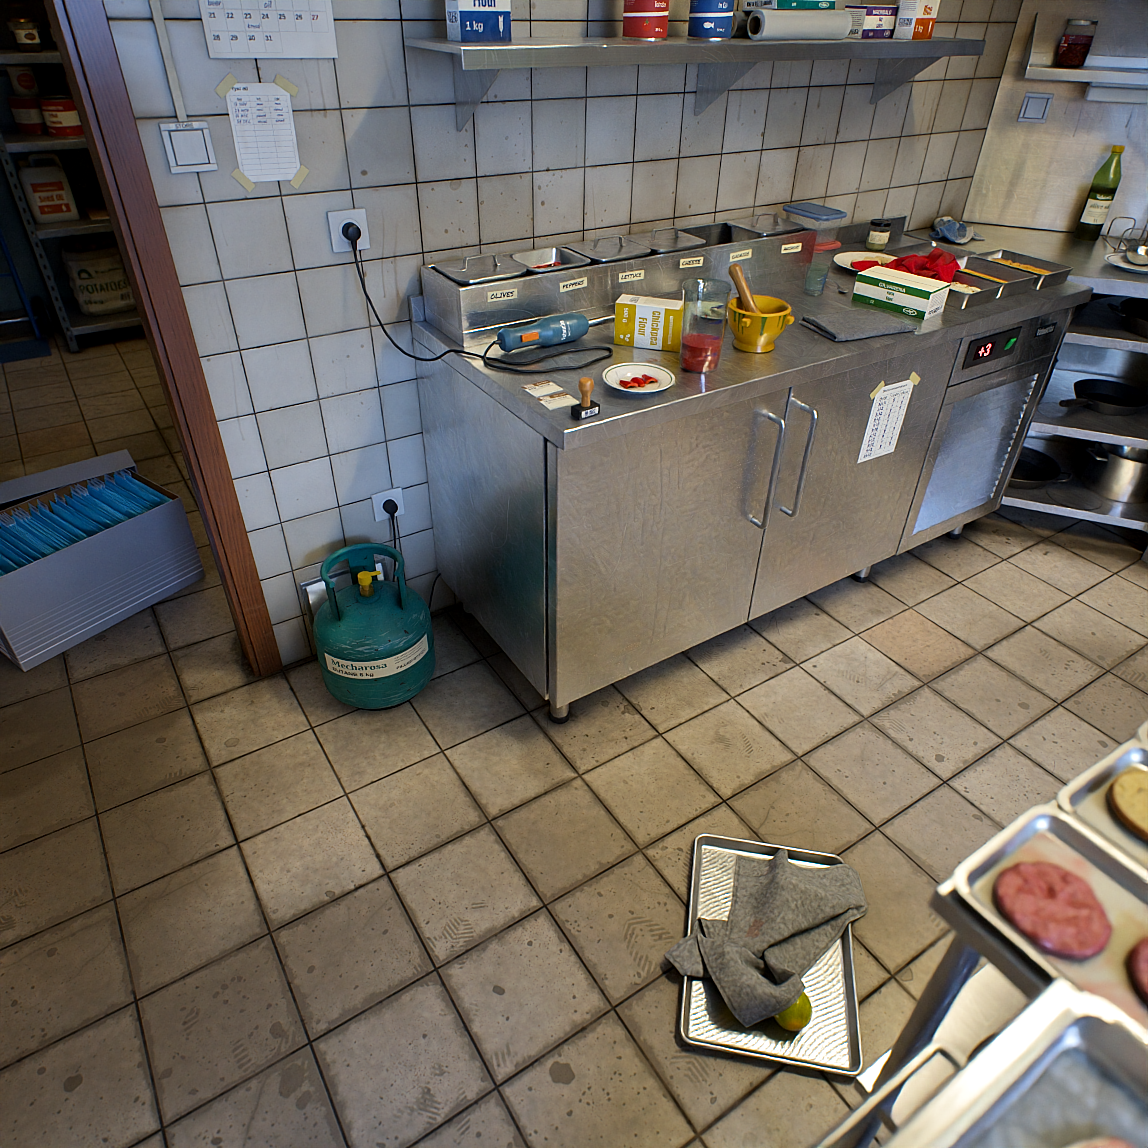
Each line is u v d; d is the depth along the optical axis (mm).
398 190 1782
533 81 1825
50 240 4143
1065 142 2704
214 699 2152
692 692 2217
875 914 1696
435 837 1823
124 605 2389
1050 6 2529
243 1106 1381
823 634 2429
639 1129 1367
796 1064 1434
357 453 2053
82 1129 1348
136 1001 1517
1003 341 2229
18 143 3545
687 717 2140
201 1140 1339
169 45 1429
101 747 2010
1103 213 2686
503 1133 1358
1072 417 2730
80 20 1347
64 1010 1501
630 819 1875
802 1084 1430
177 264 1617
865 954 1625
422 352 1947
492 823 1857
